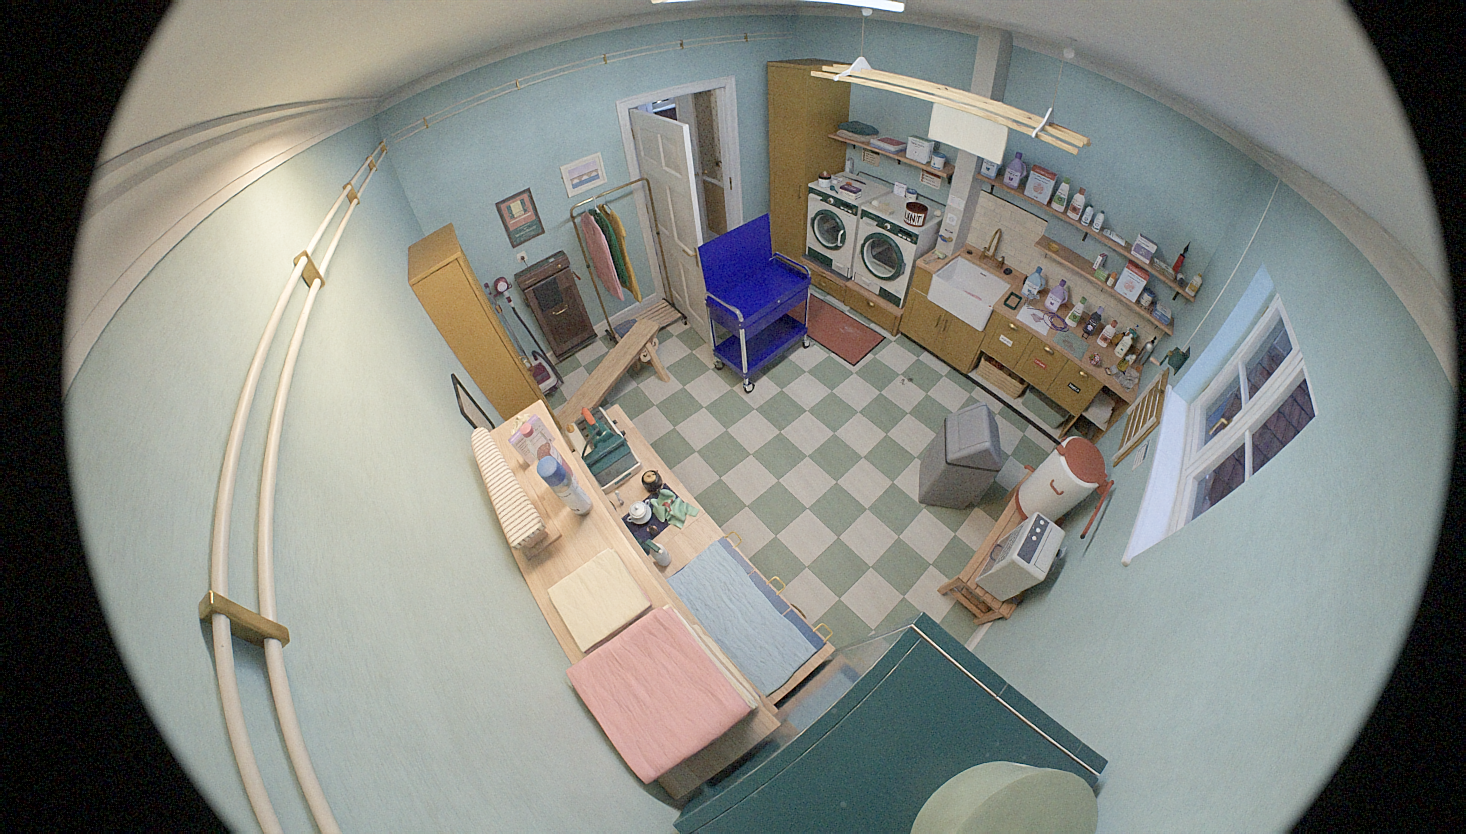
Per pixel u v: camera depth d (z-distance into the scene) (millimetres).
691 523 1813
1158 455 1308
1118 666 680
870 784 469
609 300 3830
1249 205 1068
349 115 865
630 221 3475
